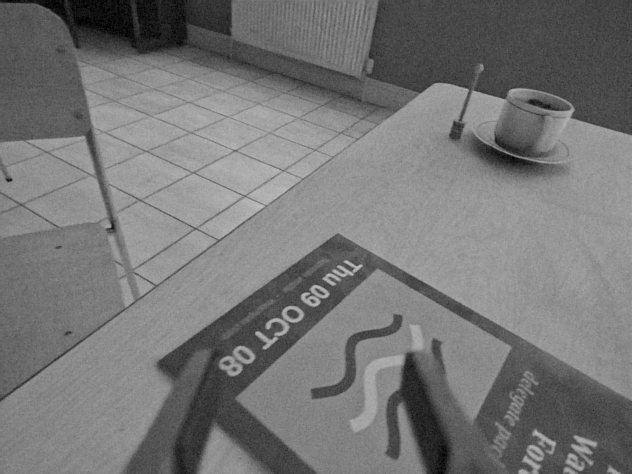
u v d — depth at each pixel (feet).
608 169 2.046
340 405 0.881
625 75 6.903
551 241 1.486
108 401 0.837
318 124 8.068
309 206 1.473
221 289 1.112
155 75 9.069
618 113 7.216
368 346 1.011
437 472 0.258
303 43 9.235
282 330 1.017
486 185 1.759
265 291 1.112
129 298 4.142
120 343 0.945
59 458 0.745
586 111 7.439
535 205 1.676
